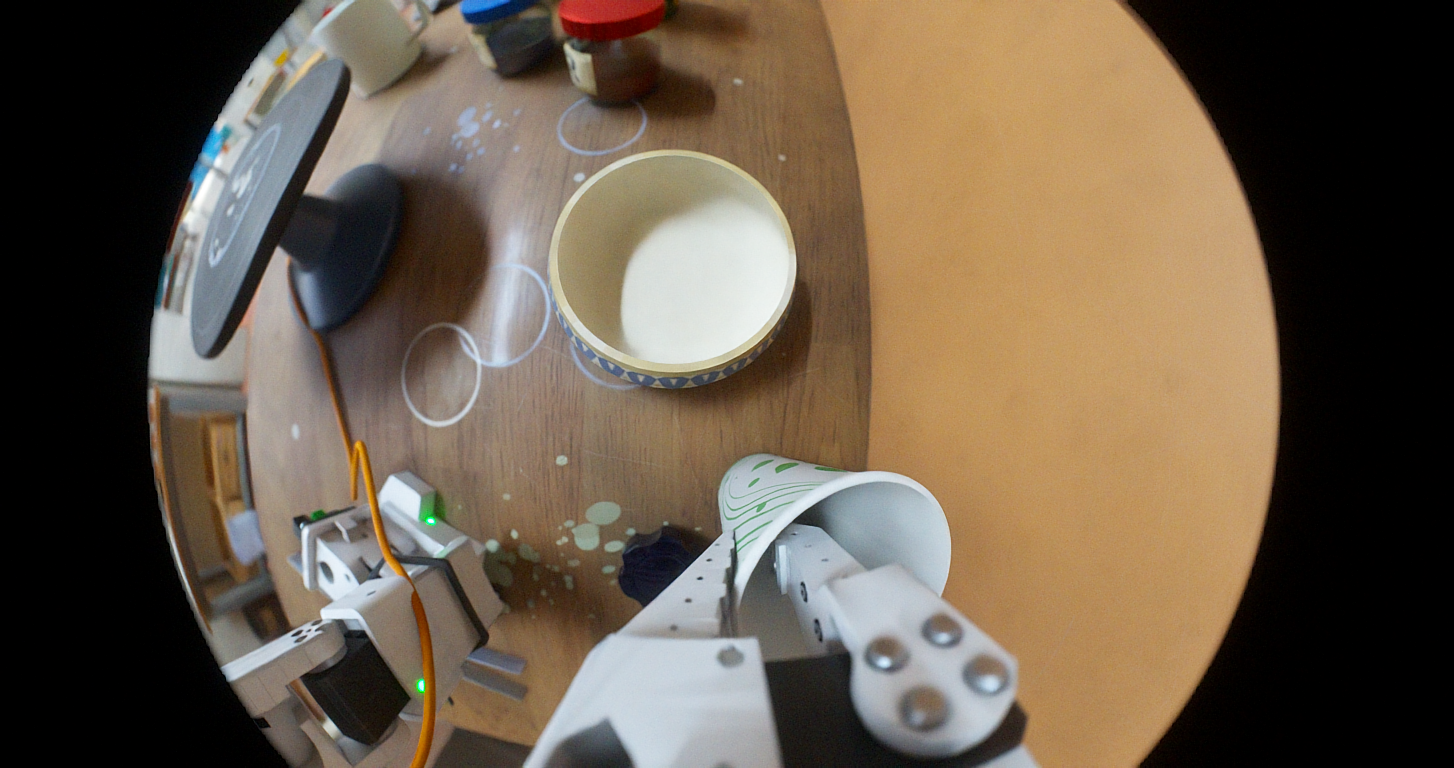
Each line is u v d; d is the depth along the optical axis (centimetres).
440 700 6.3
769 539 7.4
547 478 16.9
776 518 7.7
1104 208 5.1
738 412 18.6
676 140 18.5
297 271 11.7
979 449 11.4
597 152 17.7
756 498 10.7
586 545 17.0
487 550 16.1
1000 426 10.4
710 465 18.3
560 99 17.3
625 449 17.6
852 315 19.9
